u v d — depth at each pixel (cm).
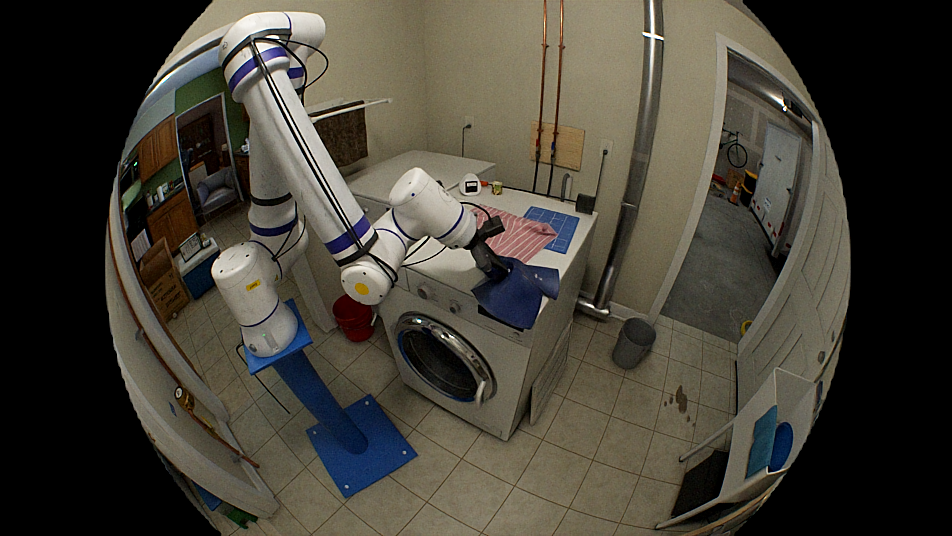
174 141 217.8
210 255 214.8
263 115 36.0
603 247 190.6
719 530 50.8
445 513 104.4
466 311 92.9
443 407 154.6
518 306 78.1
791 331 93.0
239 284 56.1
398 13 142.8
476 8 142.5
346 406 149.7
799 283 94.1
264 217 63.8
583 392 160.5
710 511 63.7
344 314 195.8
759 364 121.7
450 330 102.9
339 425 105.5
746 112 441.2
